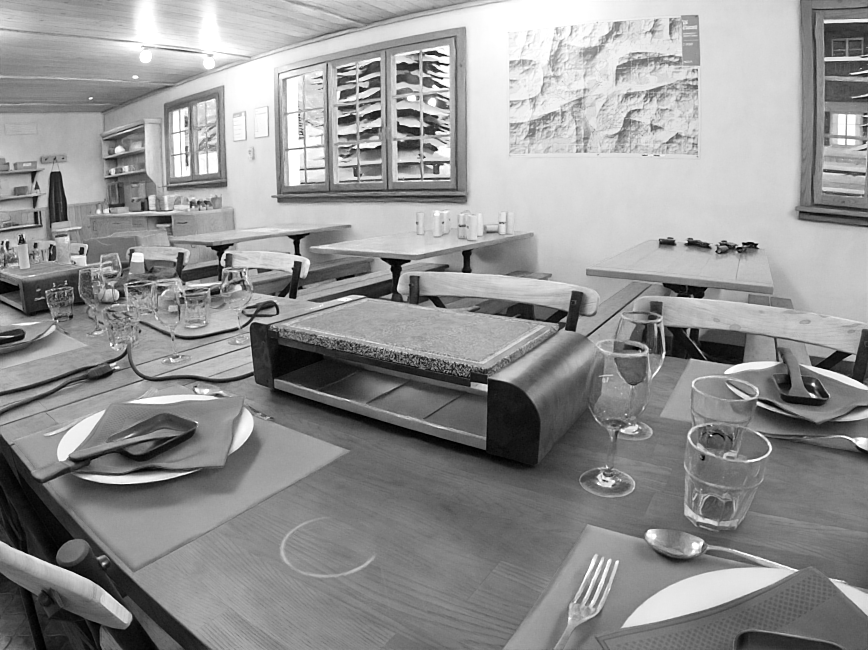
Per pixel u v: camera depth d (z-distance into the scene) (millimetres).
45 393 777
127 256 2276
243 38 4443
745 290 1864
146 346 1073
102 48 4061
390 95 4323
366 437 683
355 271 4568
